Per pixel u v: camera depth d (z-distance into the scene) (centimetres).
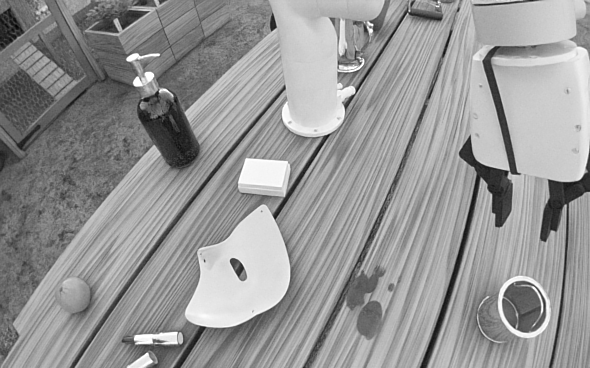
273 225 45.2
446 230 45.2
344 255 44.5
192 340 39.0
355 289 41.2
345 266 43.5
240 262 45.1
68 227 138.3
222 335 38.8
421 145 55.3
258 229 45.5
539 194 46.9
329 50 46.1
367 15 37.6
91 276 44.5
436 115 59.5
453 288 40.2
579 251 67.5
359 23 59.1
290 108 57.7
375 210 48.3
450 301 39.0
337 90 60.1
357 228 46.8
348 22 59.6
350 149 55.9
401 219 47.0
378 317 38.6
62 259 79.0
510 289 35.5
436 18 82.5
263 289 40.7
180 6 196.4
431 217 46.7
